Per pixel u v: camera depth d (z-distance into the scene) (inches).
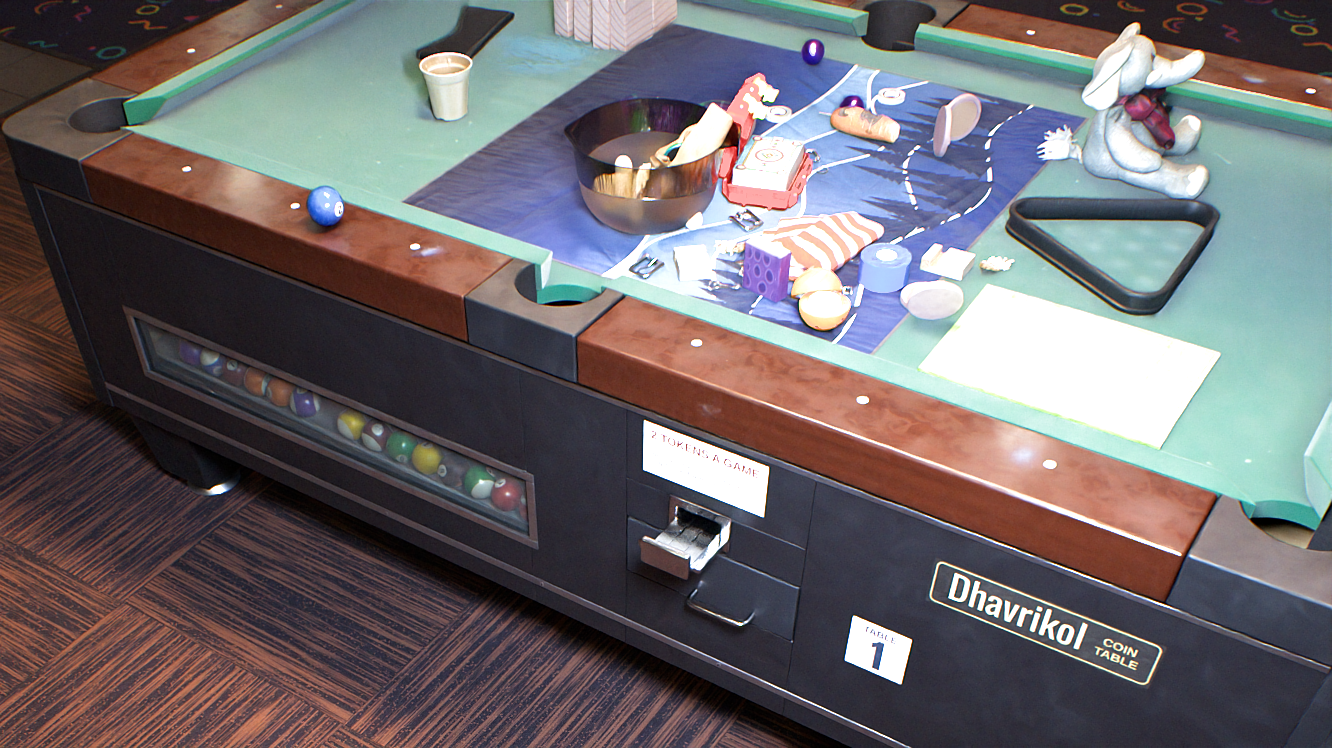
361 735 93.06
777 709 79.85
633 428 71.44
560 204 81.43
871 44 98.78
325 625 100.70
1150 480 58.79
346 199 79.72
